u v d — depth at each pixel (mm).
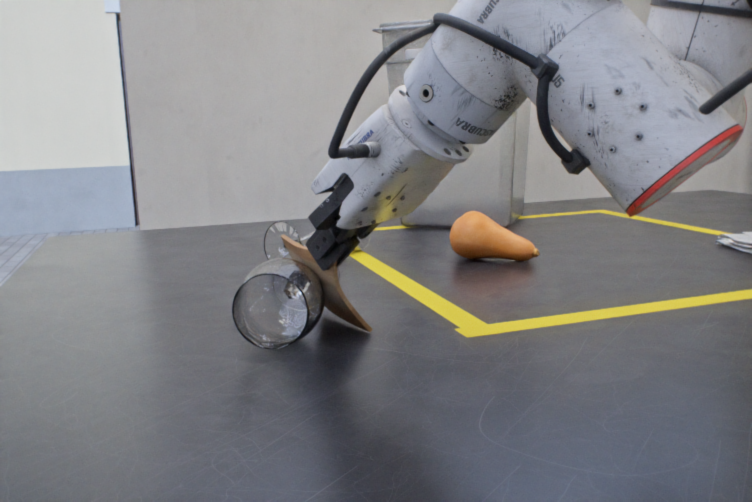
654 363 544
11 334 676
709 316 665
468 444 417
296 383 524
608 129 394
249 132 1537
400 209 566
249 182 1555
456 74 450
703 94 389
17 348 631
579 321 661
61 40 7351
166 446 427
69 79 7436
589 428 434
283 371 551
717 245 1019
